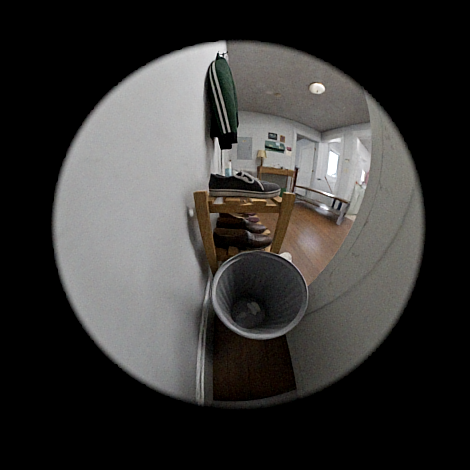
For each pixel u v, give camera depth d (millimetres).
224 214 546
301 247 787
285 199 237
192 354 99
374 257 51
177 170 167
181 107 99
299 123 1589
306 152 2487
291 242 856
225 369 117
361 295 54
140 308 57
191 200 258
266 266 302
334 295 107
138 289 67
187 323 147
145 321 54
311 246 788
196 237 299
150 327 55
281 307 238
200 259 323
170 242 158
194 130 196
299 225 1154
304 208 1818
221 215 554
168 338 72
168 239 152
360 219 80
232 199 262
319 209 1863
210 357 146
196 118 182
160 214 130
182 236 207
